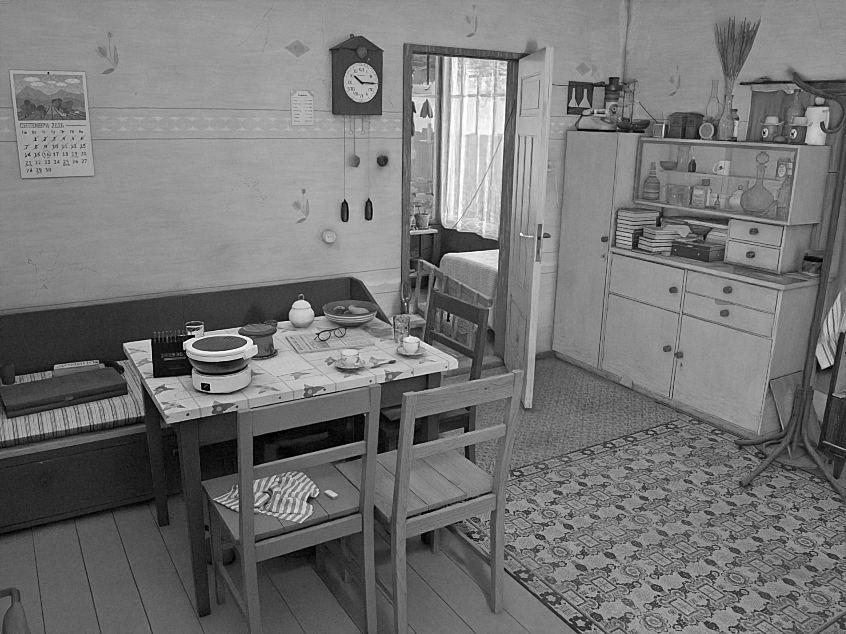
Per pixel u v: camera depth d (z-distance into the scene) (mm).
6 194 2983
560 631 2232
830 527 2815
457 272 5394
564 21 4286
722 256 3879
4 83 2877
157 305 3389
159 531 2741
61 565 2502
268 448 3140
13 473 2600
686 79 4225
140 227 3309
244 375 2161
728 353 3644
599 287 4390
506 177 4501
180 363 2285
